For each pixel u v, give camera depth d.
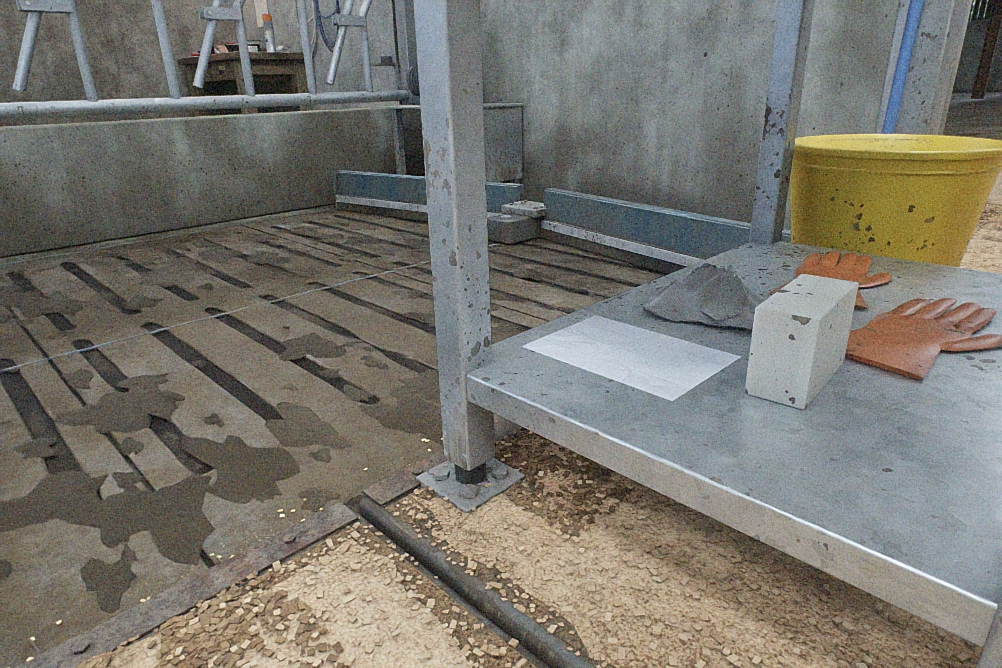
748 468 0.441
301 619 0.495
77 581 0.848
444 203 0.544
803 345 0.499
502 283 2.064
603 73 2.920
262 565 0.557
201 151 2.988
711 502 0.433
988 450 0.454
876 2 2.100
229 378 1.453
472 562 0.555
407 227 2.921
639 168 2.921
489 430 0.641
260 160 3.193
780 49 0.936
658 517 0.602
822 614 0.489
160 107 2.860
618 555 0.554
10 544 0.922
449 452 0.649
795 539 0.394
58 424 1.255
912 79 1.302
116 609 0.800
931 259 0.971
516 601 0.514
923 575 0.345
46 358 1.564
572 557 0.550
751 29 2.404
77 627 0.775
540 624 0.493
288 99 3.258
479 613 0.507
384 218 3.135
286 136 3.257
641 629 0.482
